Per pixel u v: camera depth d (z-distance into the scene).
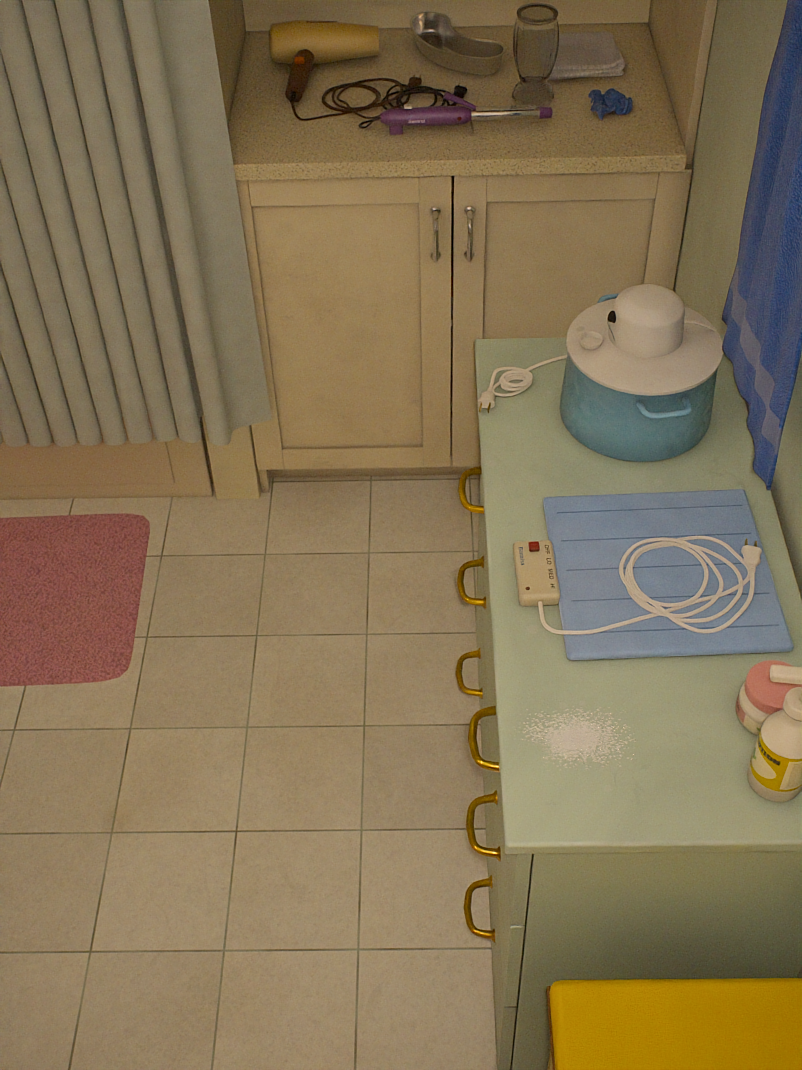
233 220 2.344
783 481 1.751
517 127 2.337
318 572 2.743
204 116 2.188
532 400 1.898
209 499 2.906
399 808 2.336
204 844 2.294
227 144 2.237
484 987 2.098
